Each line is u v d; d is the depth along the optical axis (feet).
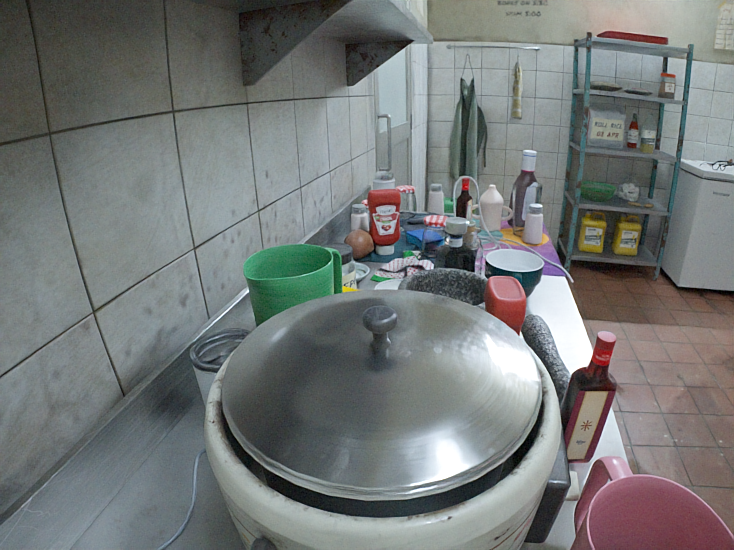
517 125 9.514
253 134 2.355
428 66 9.491
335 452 0.771
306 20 1.938
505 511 0.737
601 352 1.258
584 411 1.330
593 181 9.522
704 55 7.514
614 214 9.680
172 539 1.174
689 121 8.221
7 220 0.979
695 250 7.638
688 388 5.256
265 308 1.755
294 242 3.067
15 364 1.024
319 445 0.787
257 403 0.902
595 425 1.348
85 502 1.178
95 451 1.249
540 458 0.813
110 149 1.357
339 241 3.824
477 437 0.796
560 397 1.775
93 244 1.331
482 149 9.974
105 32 1.217
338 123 3.771
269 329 1.200
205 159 1.943
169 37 1.549
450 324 1.161
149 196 1.596
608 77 8.443
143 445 1.503
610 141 8.146
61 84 1.092
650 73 8.090
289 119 2.791
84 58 1.157
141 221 1.566
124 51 1.328
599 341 1.258
